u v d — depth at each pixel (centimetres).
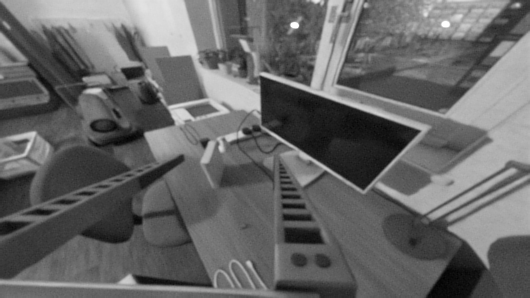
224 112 125.7
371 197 62.7
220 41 141.2
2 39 253.5
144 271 97.8
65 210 7.5
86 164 60.7
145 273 97.0
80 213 8.0
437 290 53.7
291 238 6.6
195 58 153.2
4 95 251.8
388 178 61.6
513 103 42.8
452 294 49.1
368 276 43.5
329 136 51.4
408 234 50.1
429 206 55.0
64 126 226.0
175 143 88.9
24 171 159.7
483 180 37.4
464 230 50.5
